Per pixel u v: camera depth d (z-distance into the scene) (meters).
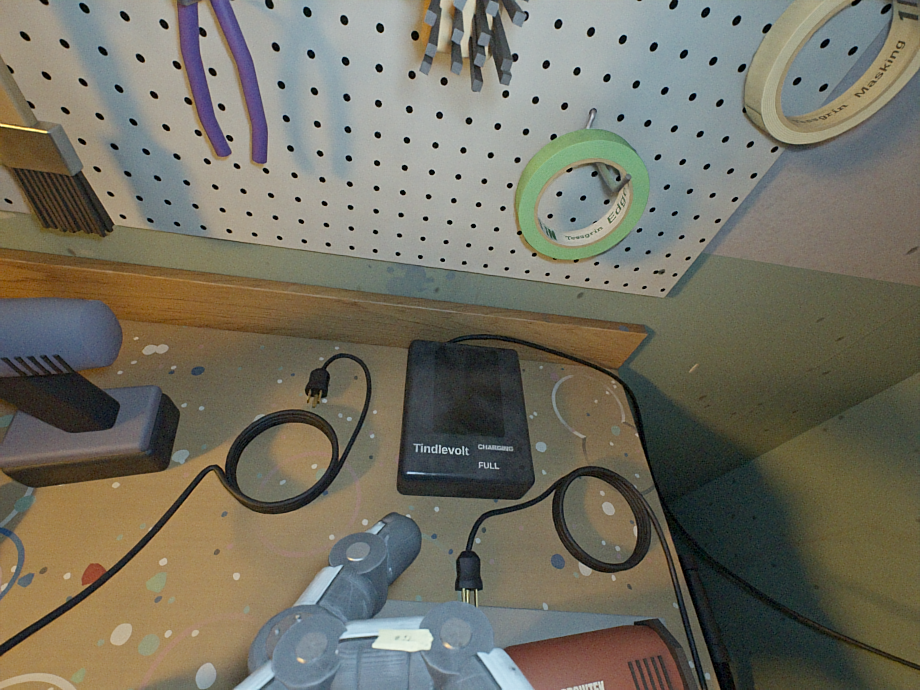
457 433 0.444
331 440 0.451
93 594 0.348
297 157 0.359
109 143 0.346
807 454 0.858
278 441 0.462
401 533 0.181
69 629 0.331
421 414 0.451
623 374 0.680
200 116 0.287
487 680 0.104
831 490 0.804
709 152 0.361
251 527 0.402
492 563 0.422
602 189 0.388
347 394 0.516
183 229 0.416
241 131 0.340
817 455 0.837
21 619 0.330
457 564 0.401
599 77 0.313
